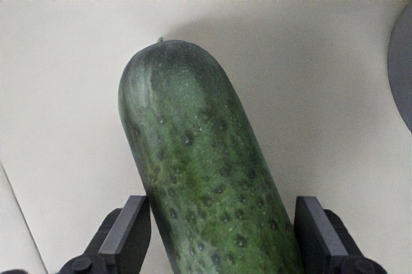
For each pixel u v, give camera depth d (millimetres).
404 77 143
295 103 164
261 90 165
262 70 167
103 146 161
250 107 164
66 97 165
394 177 158
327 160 159
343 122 162
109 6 173
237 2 173
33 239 154
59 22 172
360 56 168
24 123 163
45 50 169
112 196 157
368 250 152
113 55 168
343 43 169
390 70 158
